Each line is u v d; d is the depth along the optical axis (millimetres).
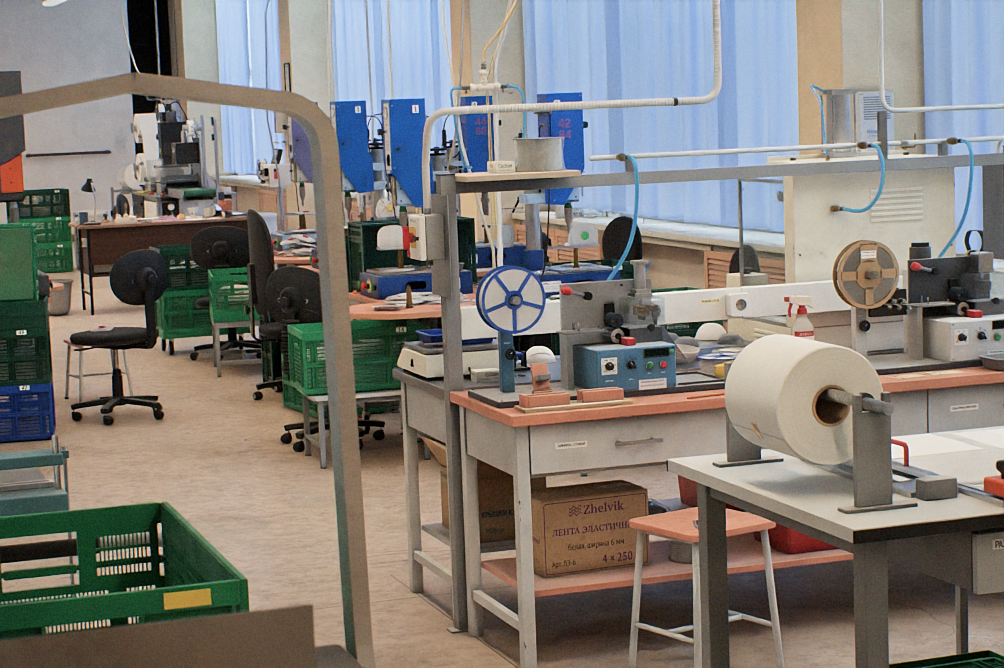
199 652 1479
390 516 8685
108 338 11449
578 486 6600
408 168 10317
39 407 11023
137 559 3256
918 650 6344
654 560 6607
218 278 13263
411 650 6566
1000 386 6661
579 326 6443
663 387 6427
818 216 7127
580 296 6505
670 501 7540
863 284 6753
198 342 15346
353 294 10566
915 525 4099
